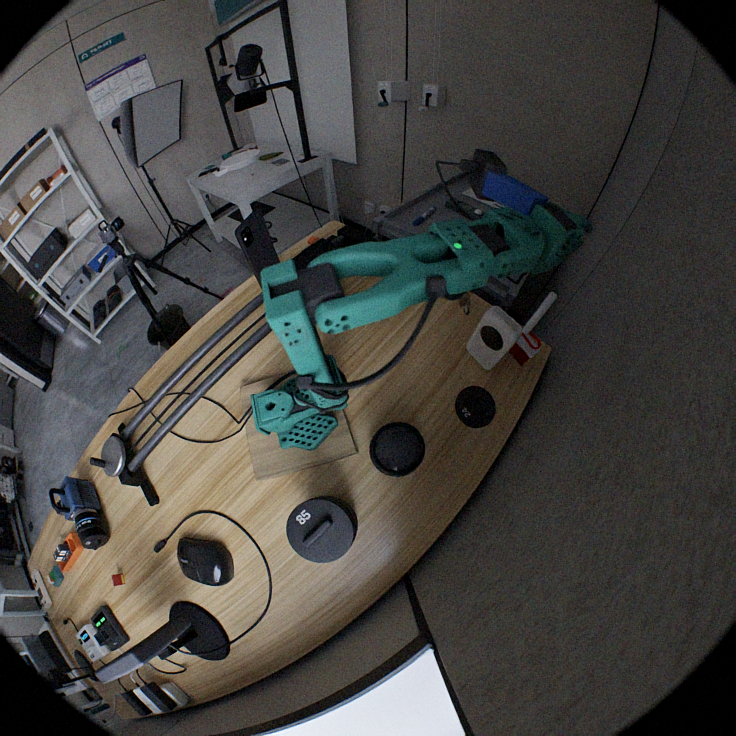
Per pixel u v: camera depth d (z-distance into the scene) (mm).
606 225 425
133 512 288
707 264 66
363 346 434
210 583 225
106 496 294
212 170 1348
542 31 251
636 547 53
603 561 66
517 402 372
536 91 501
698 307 76
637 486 80
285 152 1357
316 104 1126
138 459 292
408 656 107
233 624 212
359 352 429
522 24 269
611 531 77
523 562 129
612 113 347
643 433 100
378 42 650
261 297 430
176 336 1355
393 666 103
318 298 154
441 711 61
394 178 1379
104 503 286
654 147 164
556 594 76
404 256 169
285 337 159
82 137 682
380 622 203
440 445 350
